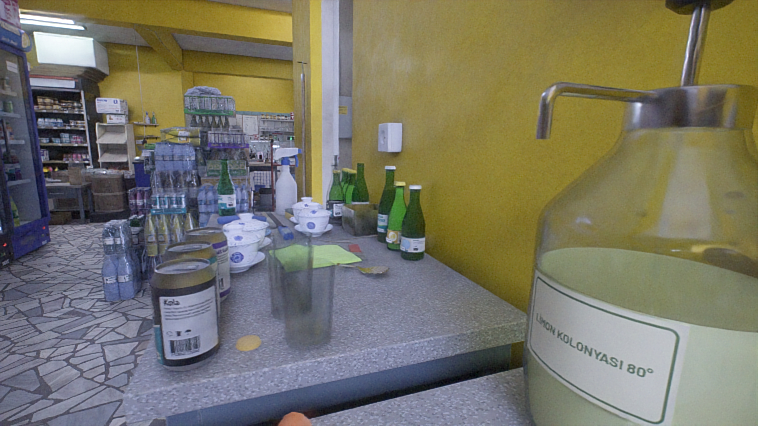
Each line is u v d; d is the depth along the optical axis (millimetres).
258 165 5113
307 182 2640
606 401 229
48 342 1917
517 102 576
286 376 409
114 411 1438
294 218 1130
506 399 344
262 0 4699
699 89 220
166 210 2509
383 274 703
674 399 207
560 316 254
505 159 608
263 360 414
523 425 312
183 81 7627
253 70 7741
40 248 3574
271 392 406
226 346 441
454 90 746
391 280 672
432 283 662
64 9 4250
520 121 571
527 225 566
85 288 2629
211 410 405
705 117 221
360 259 775
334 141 2482
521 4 559
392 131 991
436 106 819
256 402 423
